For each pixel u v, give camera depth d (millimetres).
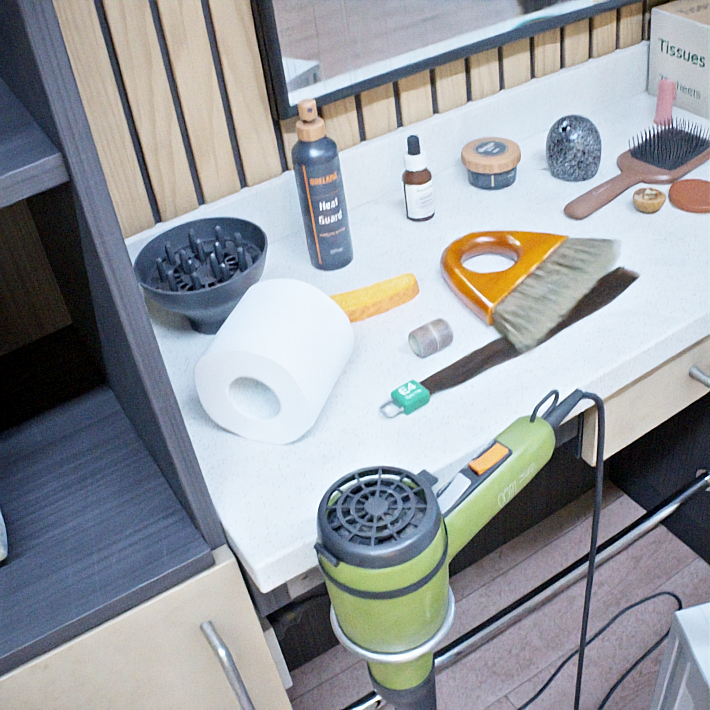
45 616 625
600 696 1349
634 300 828
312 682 1436
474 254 906
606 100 1147
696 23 1040
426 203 962
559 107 1107
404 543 563
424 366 792
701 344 862
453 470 710
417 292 871
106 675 668
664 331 789
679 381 874
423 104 1005
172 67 824
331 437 737
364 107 965
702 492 1437
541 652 1427
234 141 907
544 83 1073
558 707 1345
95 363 853
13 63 512
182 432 613
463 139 1050
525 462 661
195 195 909
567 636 1444
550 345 793
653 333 788
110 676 671
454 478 651
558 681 1381
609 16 1087
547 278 835
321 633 1443
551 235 885
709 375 904
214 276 835
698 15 1059
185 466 630
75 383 832
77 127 463
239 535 667
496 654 1436
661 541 1566
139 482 722
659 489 1547
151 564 654
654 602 1470
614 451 871
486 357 786
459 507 639
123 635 655
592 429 835
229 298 808
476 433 721
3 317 863
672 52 1097
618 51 1125
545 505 1618
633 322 804
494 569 1571
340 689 1420
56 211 617
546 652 1426
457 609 1515
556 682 1380
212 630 690
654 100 1157
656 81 1146
